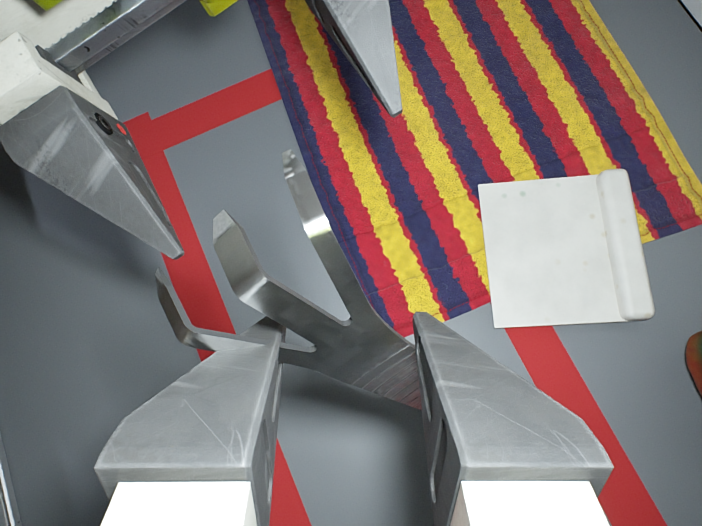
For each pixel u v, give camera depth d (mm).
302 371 321
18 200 367
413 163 348
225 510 81
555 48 362
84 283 347
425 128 354
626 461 294
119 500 82
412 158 349
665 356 307
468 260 328
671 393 302
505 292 319
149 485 84
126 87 384
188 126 371
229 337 116
